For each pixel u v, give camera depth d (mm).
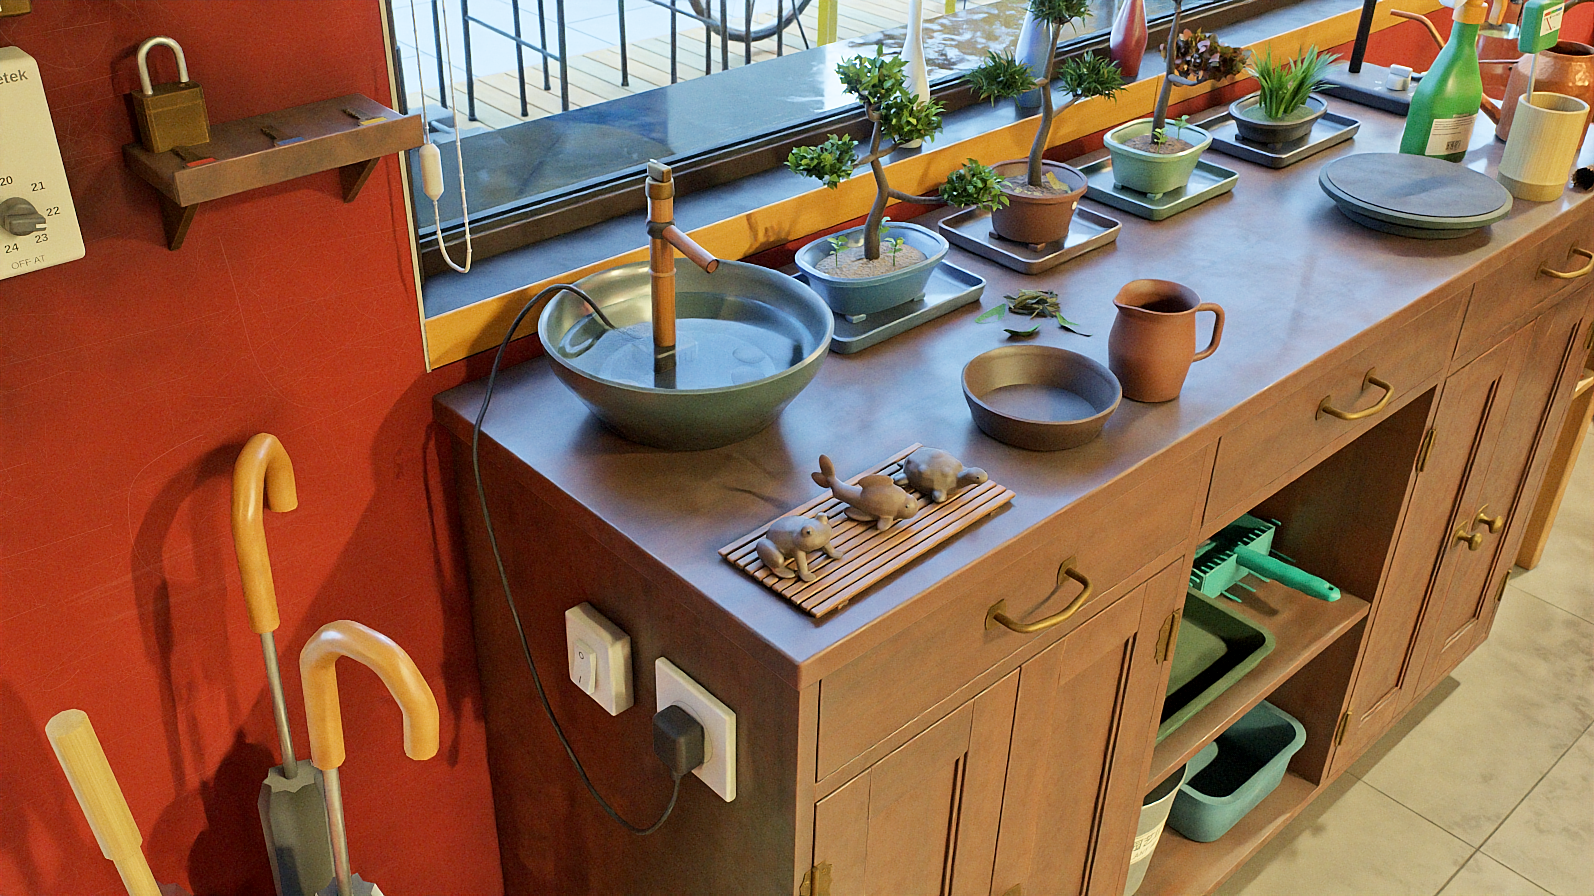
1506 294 1581
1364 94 1848
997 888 1291
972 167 1269
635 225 1326
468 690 1357
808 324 1184
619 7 4333
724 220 1338
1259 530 1771
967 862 1226
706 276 1236
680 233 1104
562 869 1368
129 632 1086
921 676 1043
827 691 965
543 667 1237
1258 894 1826
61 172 885
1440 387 1560
